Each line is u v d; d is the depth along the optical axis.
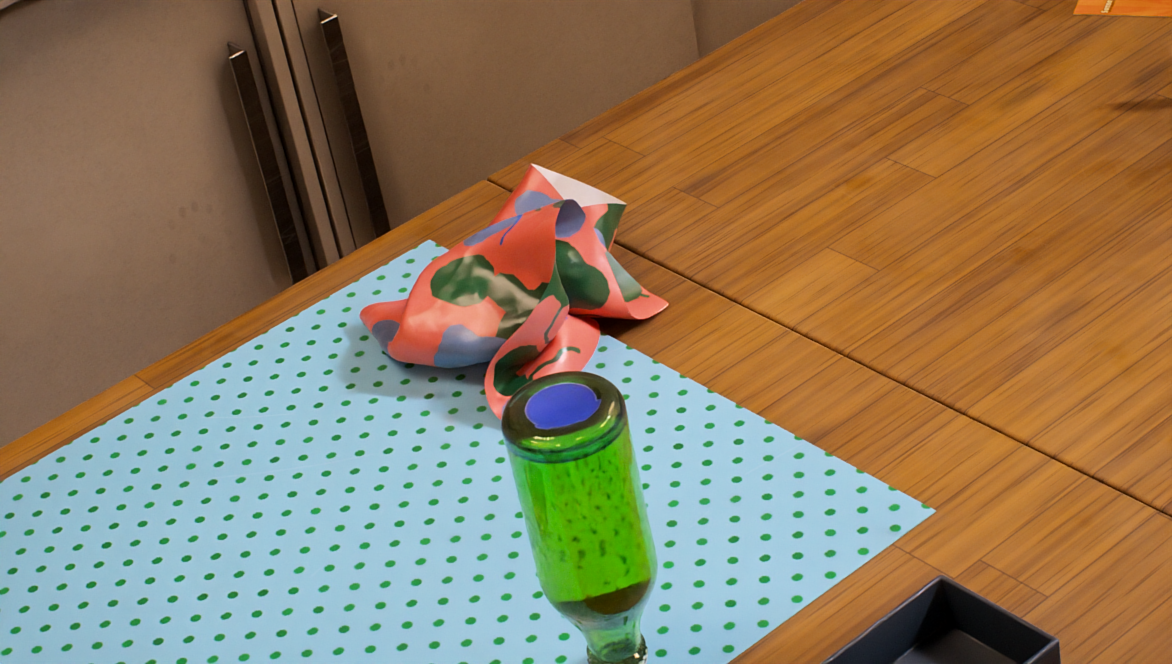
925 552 1.122
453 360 1.285
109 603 1.188
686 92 1.535
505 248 1.289
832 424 1.216
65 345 2.518
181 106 2.507
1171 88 1.441
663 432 1.232
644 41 2.884
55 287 2.484
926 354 1.254
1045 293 1.283
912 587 1.103
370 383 1.313
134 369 2.587
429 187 2.743
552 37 2.785
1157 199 1.342
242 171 2.588
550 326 1.264
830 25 1.580
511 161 2.811
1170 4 1.528
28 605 1.197
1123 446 1.164
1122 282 1.280
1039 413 1.196
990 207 1.363
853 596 1.104
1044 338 1.249
